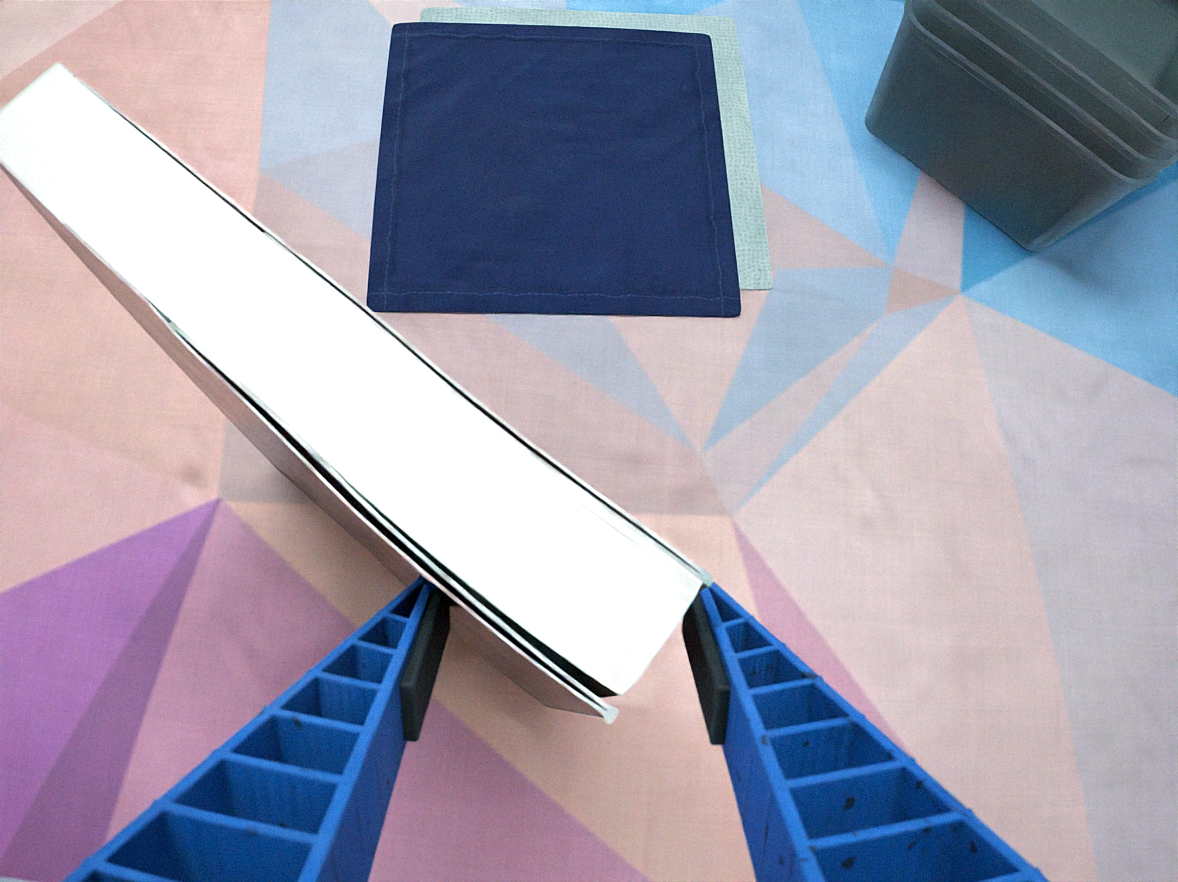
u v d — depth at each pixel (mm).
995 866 71
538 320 352
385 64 386
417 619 119
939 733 315
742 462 342
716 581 326
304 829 83
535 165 373
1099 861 304
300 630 306
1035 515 347
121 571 305
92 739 285
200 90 374
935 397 359
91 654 294
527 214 365
